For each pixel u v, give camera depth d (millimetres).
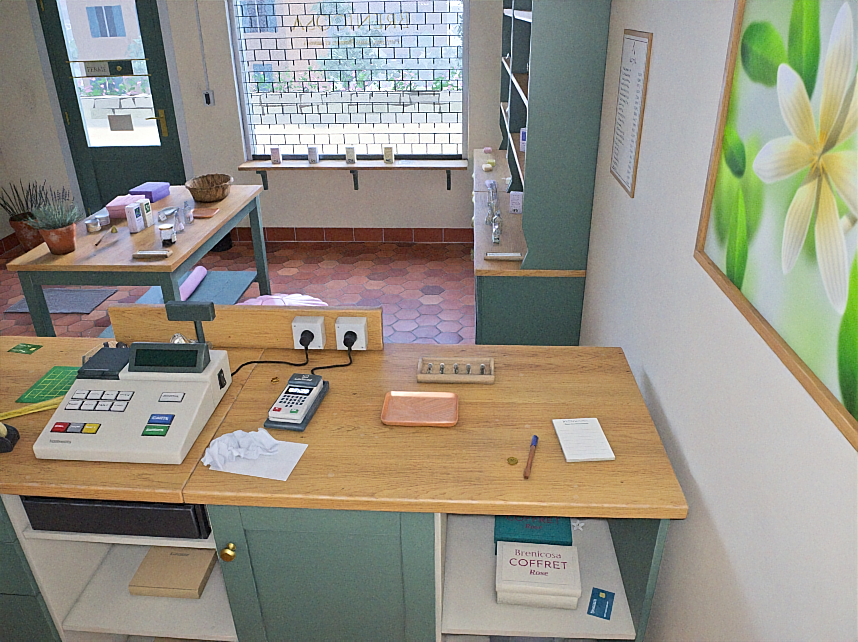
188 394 1500
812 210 875
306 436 1475
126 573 1735
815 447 869
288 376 1714
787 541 939
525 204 2522
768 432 1011
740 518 1107
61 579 1587
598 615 1518
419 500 1283
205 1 4684
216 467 1366
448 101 4973
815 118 867
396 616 1465
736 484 1128
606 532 1762
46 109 5102
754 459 1059
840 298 805
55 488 1329
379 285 4607
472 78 4823
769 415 1009
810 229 880
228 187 3821
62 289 4598
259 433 1416
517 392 1630
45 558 1525
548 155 2432
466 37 4741
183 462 1393
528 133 2401
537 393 1625
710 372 1265
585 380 1677
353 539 1365
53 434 1414
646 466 1363
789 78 939
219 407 1584
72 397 1499
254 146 5269
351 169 4984
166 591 1653
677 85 1485
